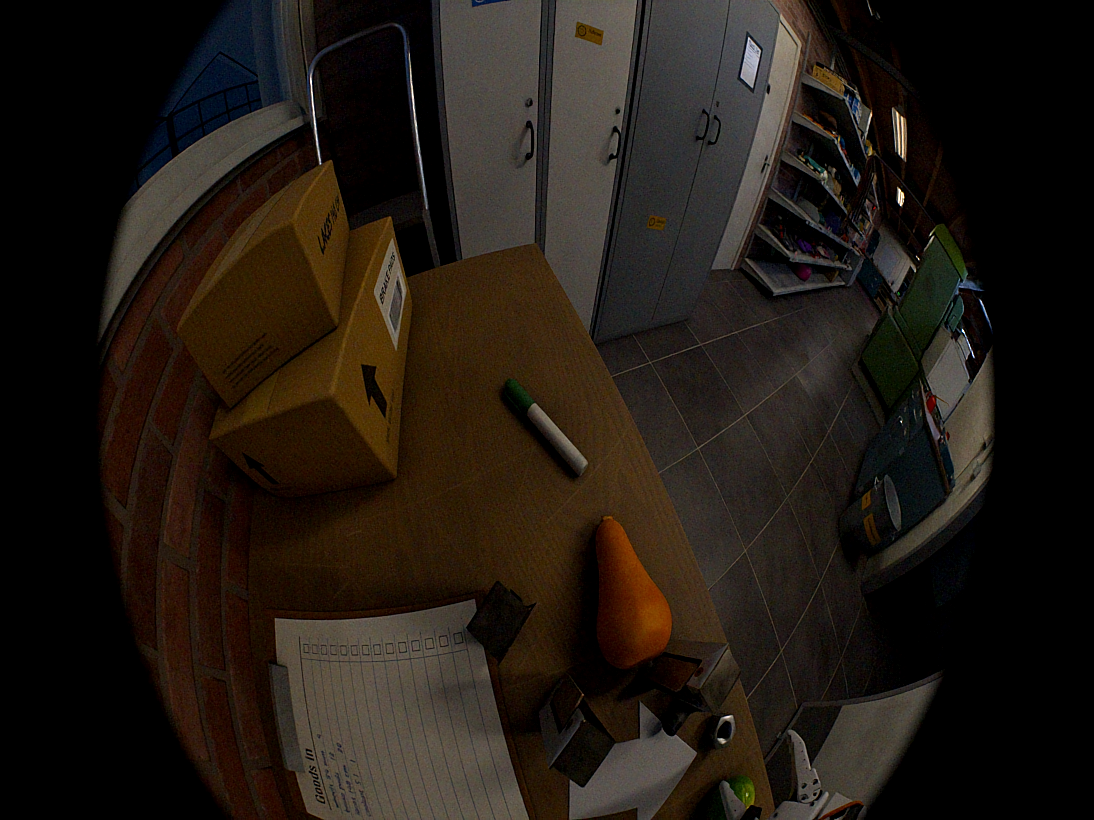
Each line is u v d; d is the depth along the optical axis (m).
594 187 0.886
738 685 0.176
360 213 0.729
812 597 0.808
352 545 0.237
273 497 0.243
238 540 0.210
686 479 1.159
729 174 0.979
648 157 0.848
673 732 0.149
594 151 0.785
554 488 0.288
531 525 0.268
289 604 0.186
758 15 0.344
